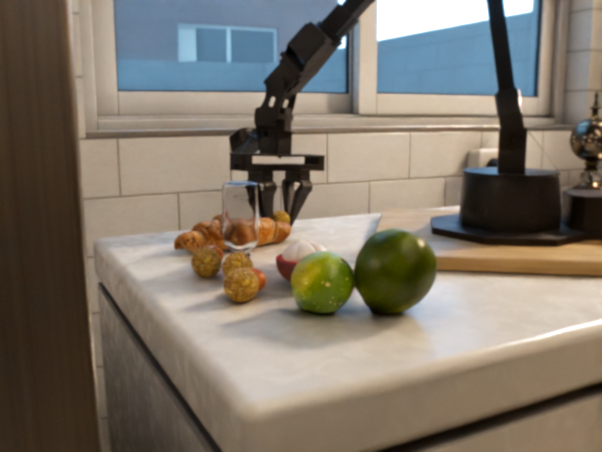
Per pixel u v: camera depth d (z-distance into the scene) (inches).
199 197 42.55
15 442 11.52
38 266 11.19
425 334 18.71
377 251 19.70
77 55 37.40
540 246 28.14
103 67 42.61
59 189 11.13
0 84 10.39
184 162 41.64
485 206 30.21
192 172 42.01
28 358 11.38
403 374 16.09
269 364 16.52
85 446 12.16
